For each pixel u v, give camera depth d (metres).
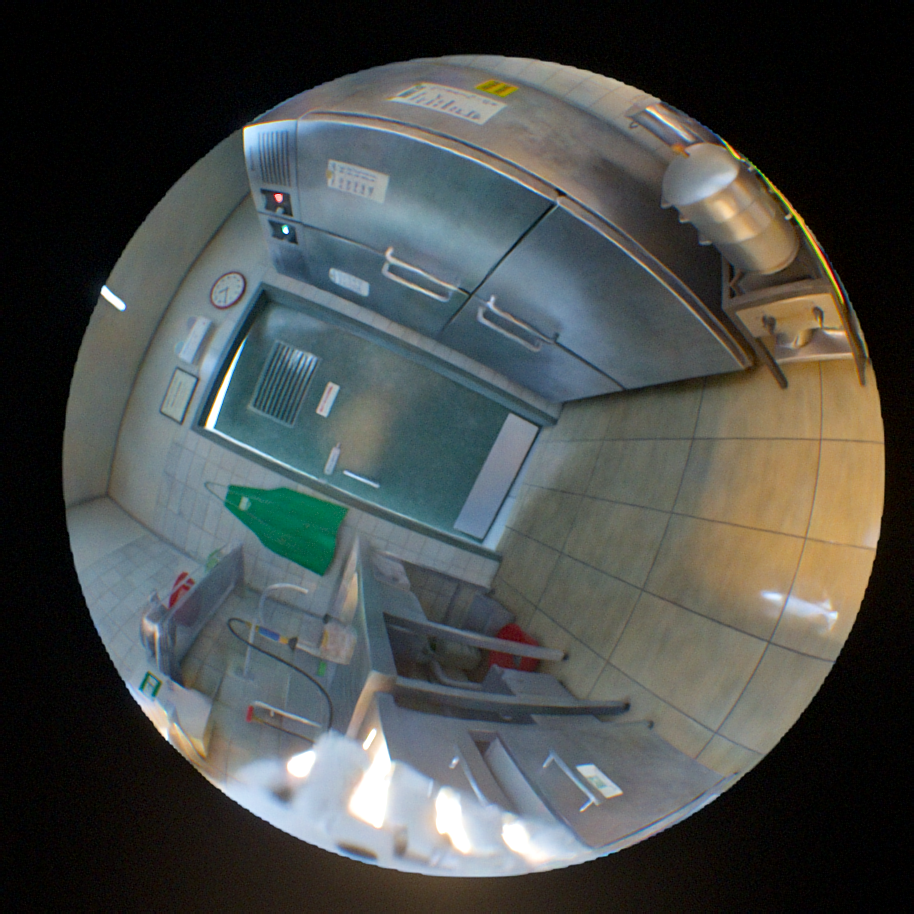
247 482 1.811
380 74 0.494
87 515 0.988
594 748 0.624
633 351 1.227
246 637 1.342
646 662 1.018
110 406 1.246
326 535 1.937
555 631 1.534
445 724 0.596
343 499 1.988
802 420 0.771
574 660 1.335
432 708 1.515
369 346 2.158
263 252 1.730
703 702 0.726
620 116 0.678
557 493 2.033
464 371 2.169
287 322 1.994
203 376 1.682
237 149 0.963
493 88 0.623
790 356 0.755
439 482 2.461
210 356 1.687
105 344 0.932
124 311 1.007
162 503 1.613
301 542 1.863
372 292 1.598
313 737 0.924
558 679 1.355
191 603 1.018
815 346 0.642
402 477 2.398
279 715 0.959
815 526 0.633
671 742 0.727
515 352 1.710
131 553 1.200
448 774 0.433
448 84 0.579
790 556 0.691
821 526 0.609
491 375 2.226
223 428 2.040
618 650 1.160
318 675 1.311
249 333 1.943
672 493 1.260
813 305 0.469
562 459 2.129
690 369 1.133
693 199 0.490
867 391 0.441
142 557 1.267
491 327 1.425
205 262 1.588
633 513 1.422
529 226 0.827
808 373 0.760
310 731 0.950
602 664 1.192
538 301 1.194
